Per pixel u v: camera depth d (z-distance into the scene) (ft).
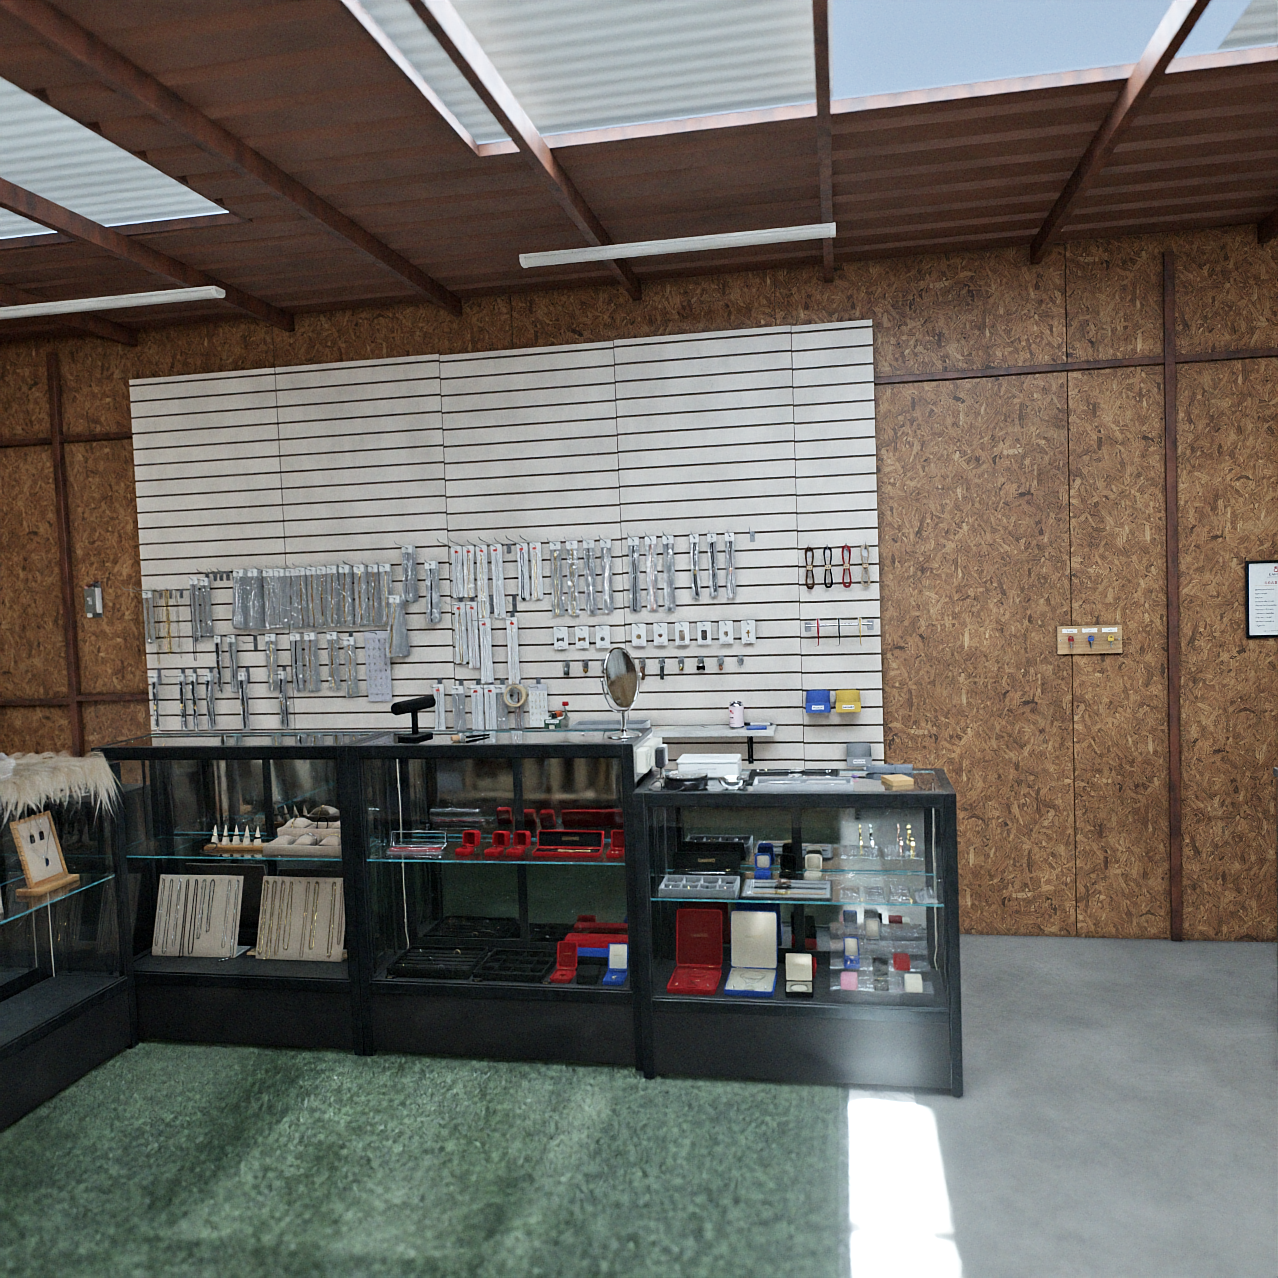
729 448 14.987
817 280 14.744
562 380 15.395
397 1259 8.113
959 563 14.603
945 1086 10.317
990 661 14.601
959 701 14.713
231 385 16.411
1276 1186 8.667
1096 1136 9.525
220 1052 11.910
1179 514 14.026
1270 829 14.041
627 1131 9.896
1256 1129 9.539
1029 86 9.516
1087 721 14.404
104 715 17.344
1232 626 13.983
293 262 13.700
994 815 14.714
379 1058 11.618
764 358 14.818
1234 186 12.228
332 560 16.261
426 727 16.169
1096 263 14.037
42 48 8.264
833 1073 10.523
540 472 15.541
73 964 12.387
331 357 16.205
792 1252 8.056
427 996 11.499
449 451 15.792
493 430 15.641
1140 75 9.003
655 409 15.157
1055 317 14.176
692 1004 10.747
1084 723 14.413
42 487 17.314
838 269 14.681
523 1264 7.998
